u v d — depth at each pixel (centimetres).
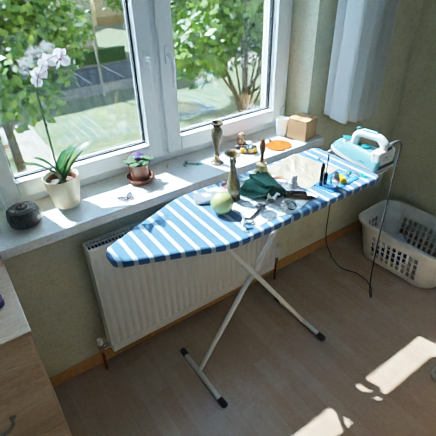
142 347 203.3
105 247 155.9
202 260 191.6
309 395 179.7
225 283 210.1
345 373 188.3
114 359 197.8
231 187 145.3
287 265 251.8
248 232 133.1
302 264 252.2
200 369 188.1
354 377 186.5
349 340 203.7
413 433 164.9
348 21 172.3
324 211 251.3
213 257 195.2
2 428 123.3
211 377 188.3
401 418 170.1
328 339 204.5
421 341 202.1
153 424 170.6
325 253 260.5
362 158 169.1
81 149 151.2
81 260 164.5
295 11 186.6
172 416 173.3
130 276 170.8
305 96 199.3
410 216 255.2
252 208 144.9
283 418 171.4
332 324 212.4
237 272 212.6
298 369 190.7
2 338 109.4
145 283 177.4
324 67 193.9
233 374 189.4
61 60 134.6
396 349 198.6
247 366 192.7
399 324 211.3
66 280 164.8
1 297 117.7
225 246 128.6
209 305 225.1
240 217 140.4
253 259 215.0
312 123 196.3
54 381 185.0
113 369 193.2
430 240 248.5
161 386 185.2
